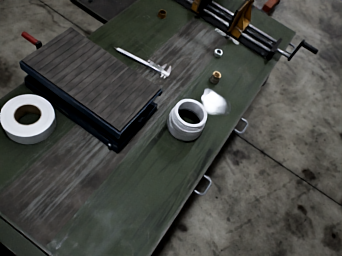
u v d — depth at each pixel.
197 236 1.470
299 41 2.436
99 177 0.938
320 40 2.508
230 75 1.288
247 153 1.780
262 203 1.638
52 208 0.862
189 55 1.292
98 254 0.829
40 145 0.947
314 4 2.765
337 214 1.709
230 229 1.525
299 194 1.719
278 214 1.626
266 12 2.308
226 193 1.620
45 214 0.850
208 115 1.155
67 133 0.987
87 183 0.920
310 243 1.584
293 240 1.571
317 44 2.471
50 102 1.013
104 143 0.996
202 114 1.040
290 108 2.041
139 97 0.958
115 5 1.416
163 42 1.297
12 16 1.898
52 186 0.892
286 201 1.677
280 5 2.633
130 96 0.952
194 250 1.433
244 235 1.525
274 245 1.534
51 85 0.918
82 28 1.980
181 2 1.452
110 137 0.971
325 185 1.790
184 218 1.500
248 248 1.497
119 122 0.896
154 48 1.267
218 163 1.701
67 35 1.019
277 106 2.024
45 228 0.832
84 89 0.927
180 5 1.447
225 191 1.624
